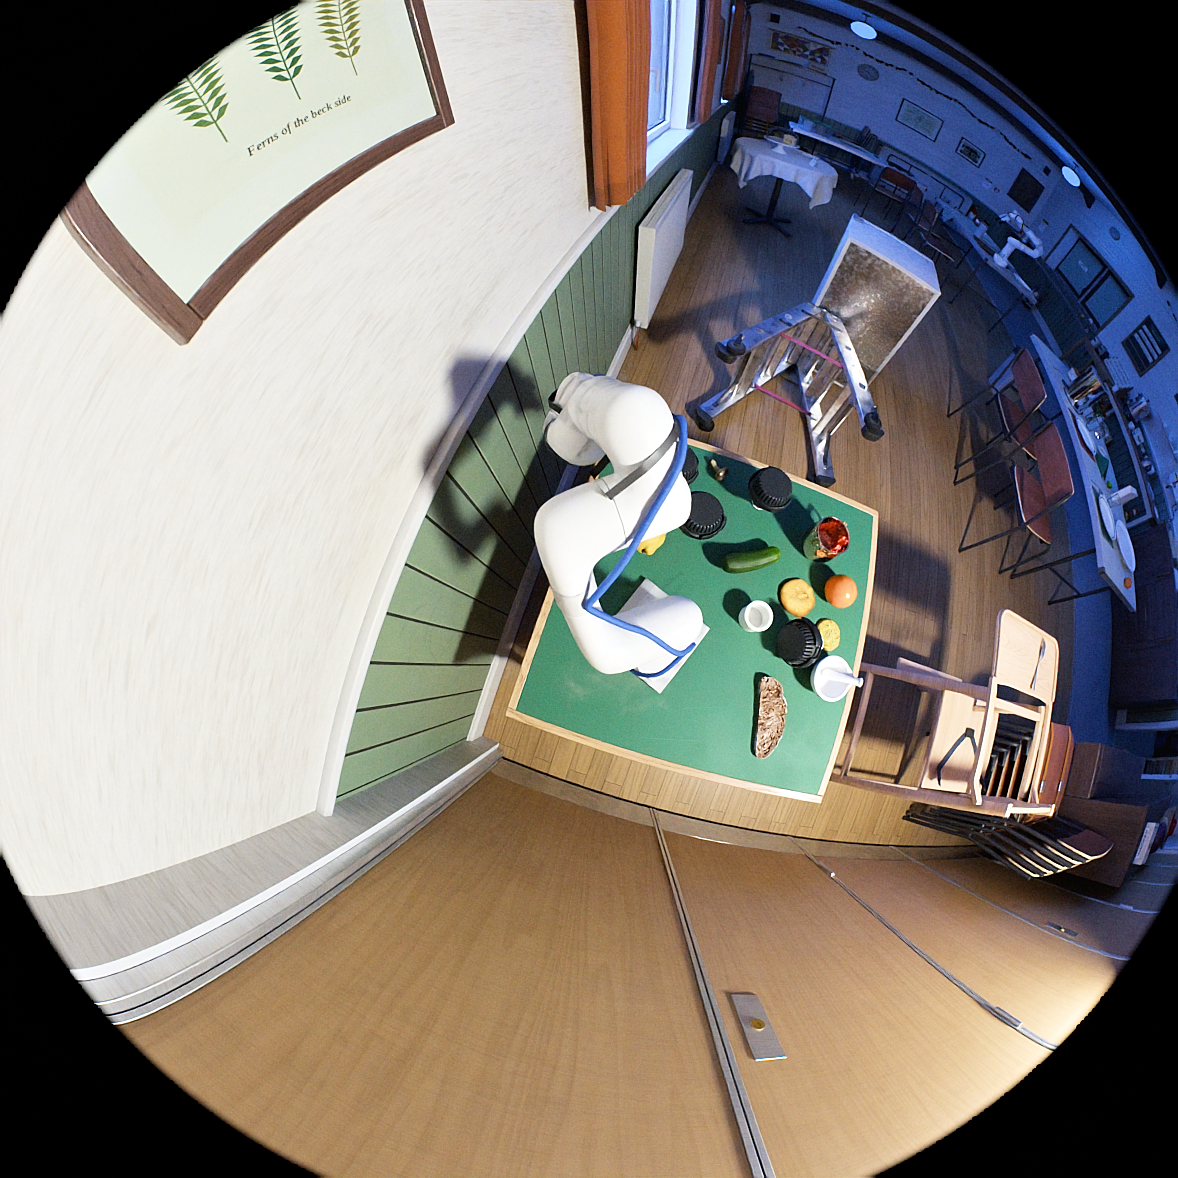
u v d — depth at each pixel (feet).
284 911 0.857
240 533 0.956
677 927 1.860
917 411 5.499
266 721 1.225
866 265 3.243
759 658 2.489
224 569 0.918
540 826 2.960
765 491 2.370
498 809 3.016
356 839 1.593
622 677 2.504
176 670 0.750
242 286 0.575
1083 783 1.724
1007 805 1.485
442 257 1.331
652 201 3.818
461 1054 0.607
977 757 1.949
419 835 2.113
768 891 2.502
